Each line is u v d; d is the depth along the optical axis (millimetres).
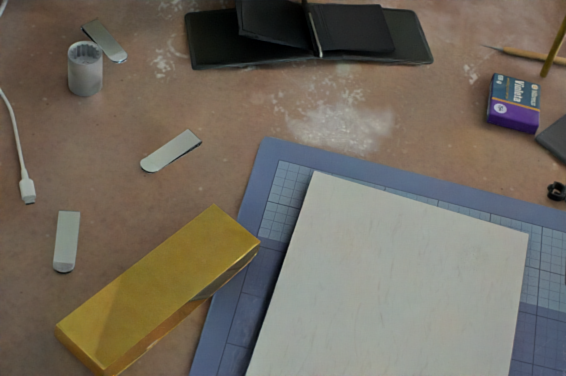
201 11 1029
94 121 924
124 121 929
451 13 1092
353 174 924
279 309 814
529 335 841
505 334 829
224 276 816
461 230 891
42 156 890
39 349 772
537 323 850
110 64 972
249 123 949
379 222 883
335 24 1026
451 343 816
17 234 835
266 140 934
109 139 913
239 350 794
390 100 994
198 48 997
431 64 1036
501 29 1088
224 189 896
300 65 1007
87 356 745
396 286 844
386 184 922
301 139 946
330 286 834
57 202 861
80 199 867
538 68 1057
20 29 985
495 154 970
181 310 788
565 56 1076
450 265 865
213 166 910
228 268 812
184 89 964
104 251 837
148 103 947
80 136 910
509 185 947
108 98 944
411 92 1006
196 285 797
